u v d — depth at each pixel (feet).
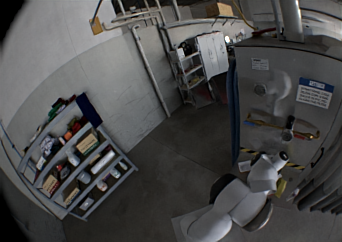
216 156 6.888
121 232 4.127
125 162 7.680
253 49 1.521
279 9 18.992
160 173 6.970
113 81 7.249
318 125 1.336
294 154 2.026
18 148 2.038
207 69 12.352
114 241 3.610
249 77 1.875
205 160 6.896
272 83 1.648
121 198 5.967
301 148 1.822
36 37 1.895
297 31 1.113
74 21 3.679
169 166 7.232
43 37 2.379
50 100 4.123
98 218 4.792
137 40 7.339
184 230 1.288
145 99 9.555
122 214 5.069
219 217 0.872
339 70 0.656
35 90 3.084
